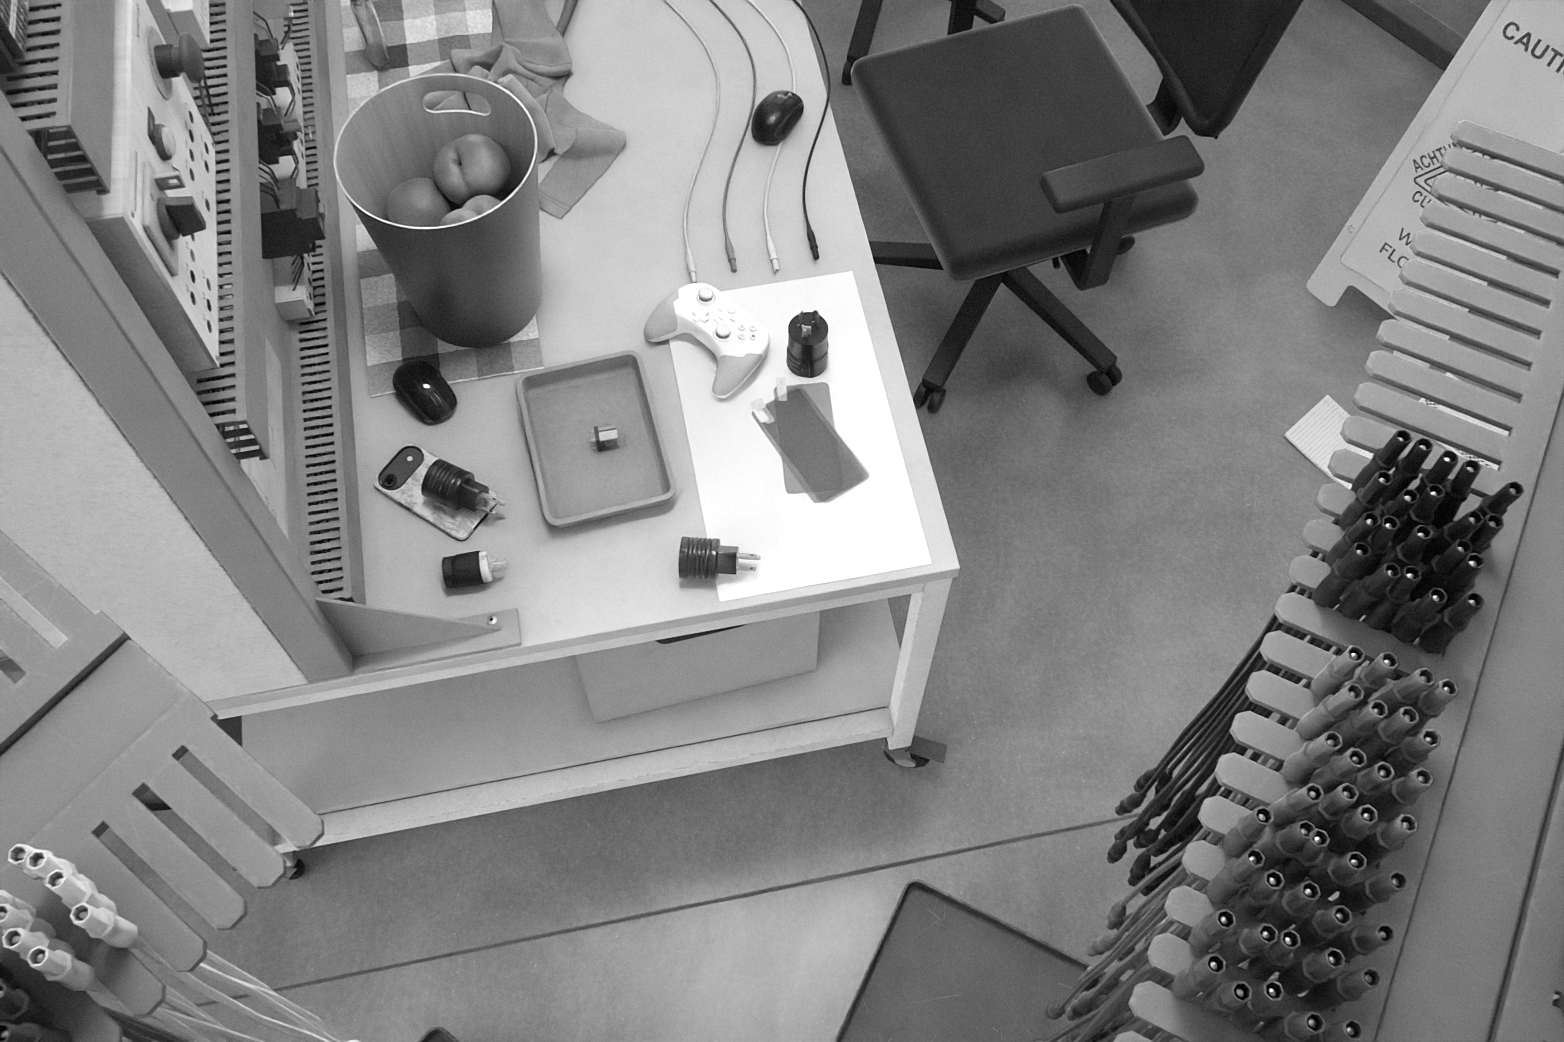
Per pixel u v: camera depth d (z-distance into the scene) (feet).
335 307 5.909
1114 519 8.633
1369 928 1.743
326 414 5.641
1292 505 8.696
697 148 6.730
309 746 7.152
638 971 7.369
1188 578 8.458
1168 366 9.152
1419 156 8.379
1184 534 8.593
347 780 7.074
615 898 7.540
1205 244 9.613
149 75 3.906
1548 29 7.504
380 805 7.078
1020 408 8.989
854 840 7.702
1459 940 1.870
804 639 6.952
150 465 4.040
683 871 7.611
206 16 4.351
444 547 5.744
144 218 3.626
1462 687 2.020
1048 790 7.847
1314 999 1.800
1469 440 2.209
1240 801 2.266
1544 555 2.133
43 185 3.167
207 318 4.068
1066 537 8.572
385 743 7.165
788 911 7.522
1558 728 2.007
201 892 1.861
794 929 7.480
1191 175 7.044
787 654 7.060
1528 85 7.719
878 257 9.168
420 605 5.624
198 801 1.917
